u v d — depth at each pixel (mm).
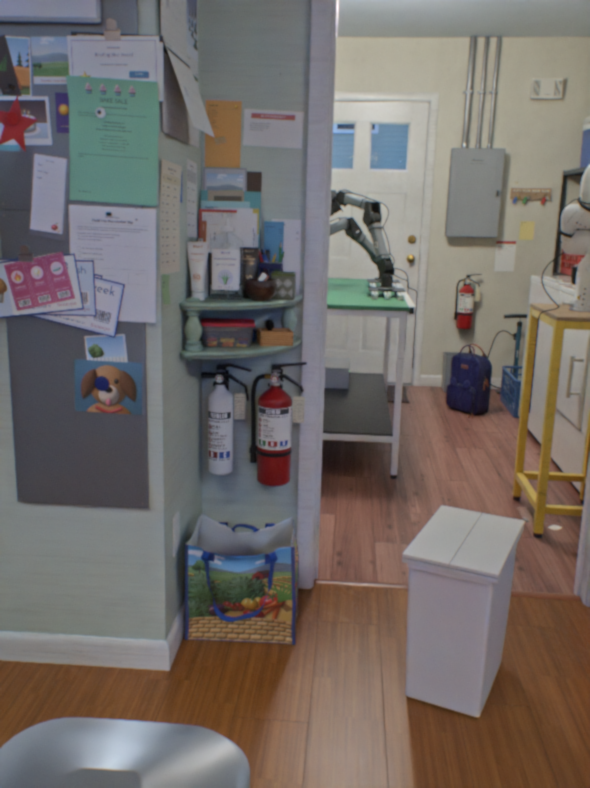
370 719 1985
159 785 852
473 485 3717
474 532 2112
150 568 2119
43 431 2040
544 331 4338
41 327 1975
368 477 3792
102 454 2041
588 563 2572
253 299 2230
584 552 2615
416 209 5583
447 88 5384
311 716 1990
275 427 2420
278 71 2299
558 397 3947
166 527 2115
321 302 2444
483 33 5176
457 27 5024
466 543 2040
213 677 2144
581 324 2921
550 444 3034
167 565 2148
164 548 2102
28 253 1920
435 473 3875
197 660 2222
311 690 2098
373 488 3641
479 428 4719
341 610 2518
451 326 5754
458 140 5454
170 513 2156
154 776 865
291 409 2448
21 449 2057
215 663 2210
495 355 5776
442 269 5665
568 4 4456
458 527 2143
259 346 2307
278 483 2466
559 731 1964
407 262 5673
